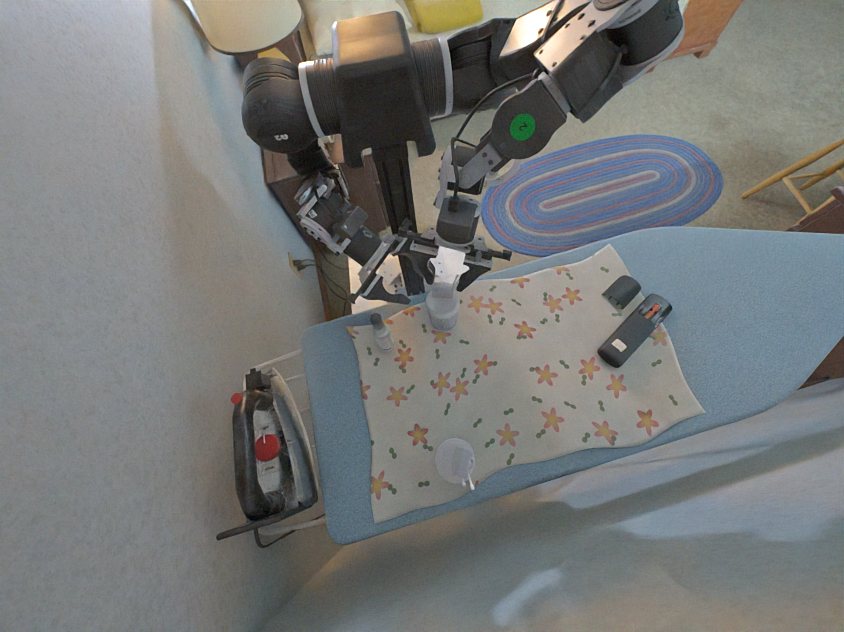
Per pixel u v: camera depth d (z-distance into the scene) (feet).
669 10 1.003
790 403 3.388
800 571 0.929
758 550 1.086
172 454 1.512
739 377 1.846
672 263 2.157
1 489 0.910
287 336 3.330
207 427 1.793
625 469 2.763
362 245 1.761
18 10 1.395
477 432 1.851
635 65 1.136
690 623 0.864
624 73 1.176
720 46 7.165
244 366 2.352
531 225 5.722
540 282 2.182
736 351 1.903
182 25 3.010
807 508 1.252
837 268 2.045
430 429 1.880
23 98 1.303
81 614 1.005
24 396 1.024
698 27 6.438
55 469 1.048
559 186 6.009
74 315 1.252
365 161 4.133
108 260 1.476
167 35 2.663
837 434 1.986
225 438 1.915
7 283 1.067
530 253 5.503
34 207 1.222
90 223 1.440
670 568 1.139
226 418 1.978
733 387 1.828
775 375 1.834
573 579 1.266
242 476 1.501
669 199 5.682
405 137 1.695
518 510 2.518
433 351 2.062
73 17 1.697
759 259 2.115
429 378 1.996
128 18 2.186
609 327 2.023
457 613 1.281
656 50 1.080
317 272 5.429
